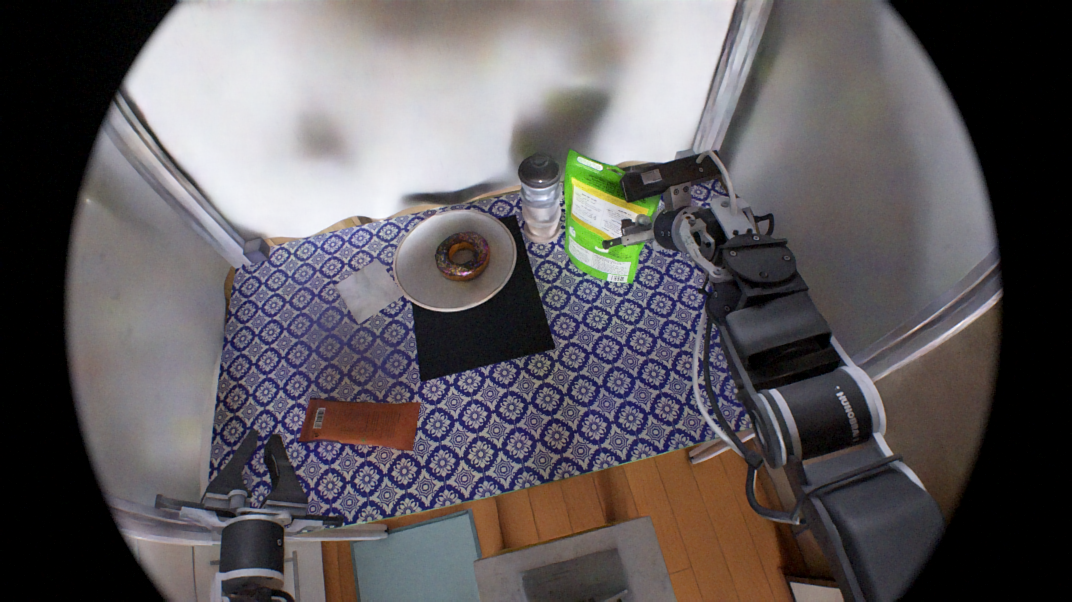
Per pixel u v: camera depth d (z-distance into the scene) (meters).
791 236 0.711
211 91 0.550
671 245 0.485
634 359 0.684
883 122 0.473
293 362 0.710
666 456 1.287
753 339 0.313
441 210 0.867
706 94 0.767
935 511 0.178
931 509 0.180
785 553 1.122
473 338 0.712
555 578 0.736
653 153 0.891
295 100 0.622
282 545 0.341
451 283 0.758
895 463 0.234
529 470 0.606
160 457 0.540
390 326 0.736
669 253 0.785
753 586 1.087
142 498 0.477
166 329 0.608
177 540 0.476
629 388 0.660
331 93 0.615
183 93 0.546
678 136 0.846
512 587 0.740
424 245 0.788
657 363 0.678
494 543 1.188
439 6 0.542
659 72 0.729
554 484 1.263
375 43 0.575
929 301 0.452
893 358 0.479
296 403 0.672
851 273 0.601
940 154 0.405
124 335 0.524
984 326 0.479
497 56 0.635
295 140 0.677
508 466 0.610
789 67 0.606
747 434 0.886
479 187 0.860
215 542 0.542
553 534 1.193
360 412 0.634
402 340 0.721
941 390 0.579
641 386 0.660
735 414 0.630
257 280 0.803
